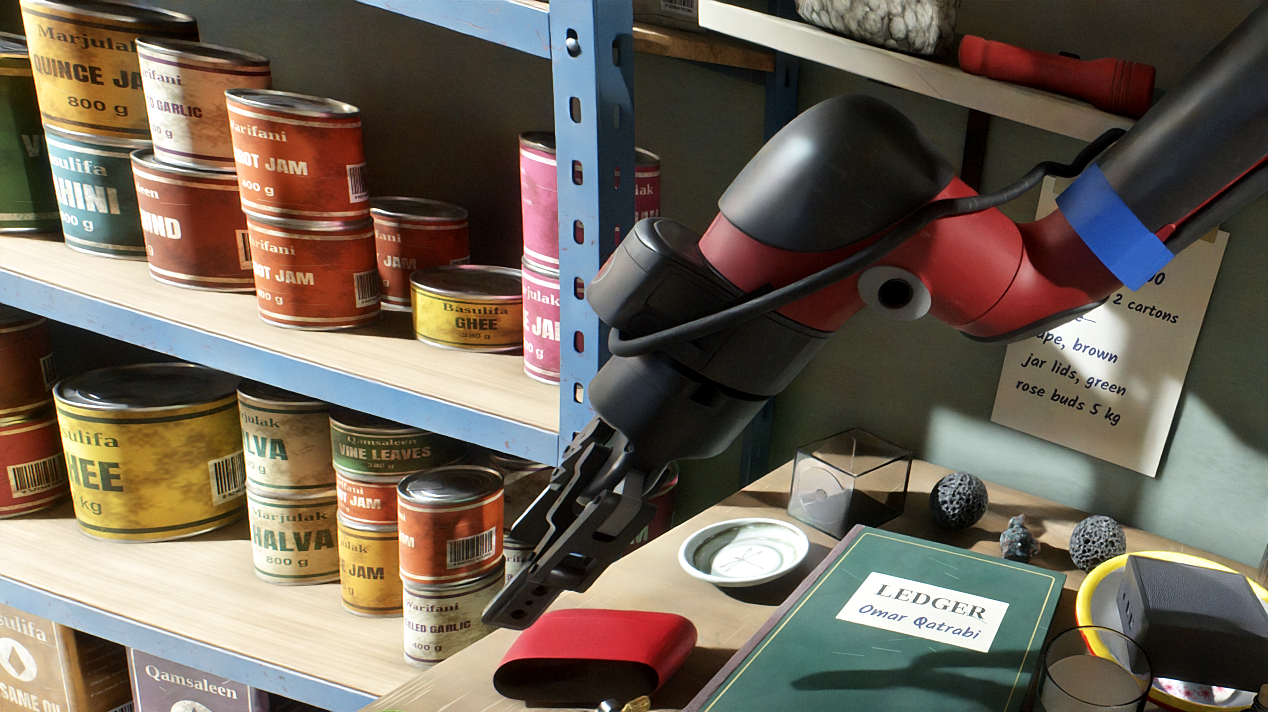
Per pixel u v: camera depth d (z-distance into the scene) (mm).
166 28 856
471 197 1000
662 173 942
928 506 886
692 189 941
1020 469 960
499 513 930
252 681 925
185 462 1025
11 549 987
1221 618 671
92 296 820
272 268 816
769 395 479
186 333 806
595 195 685
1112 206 501
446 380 808
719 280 435
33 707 1118
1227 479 908
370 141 1004
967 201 464
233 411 1053
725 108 904
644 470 458
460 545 903
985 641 672
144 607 951
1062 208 518
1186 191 489
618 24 661
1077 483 950
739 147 914
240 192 799
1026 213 868
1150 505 938
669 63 903
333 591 1017
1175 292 854
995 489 953
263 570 1007
